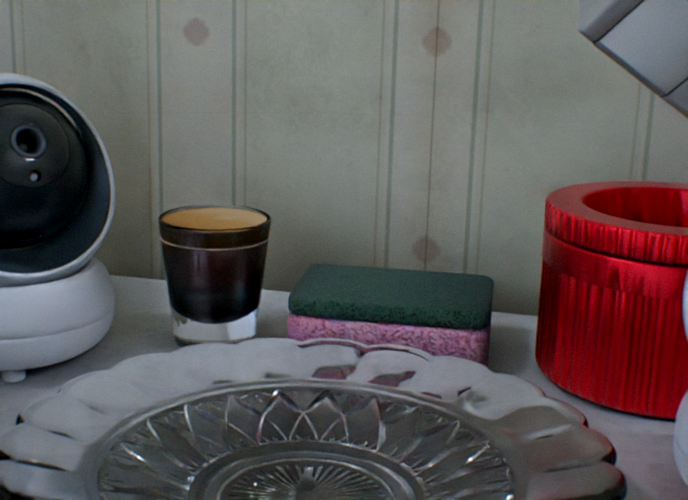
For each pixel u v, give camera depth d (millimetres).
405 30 552
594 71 536
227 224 479
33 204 436
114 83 596
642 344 422
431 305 469
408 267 584
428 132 563
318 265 525
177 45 582
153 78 590
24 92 451
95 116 604
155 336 510
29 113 438
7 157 427
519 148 554
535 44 539
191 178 600
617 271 421
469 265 576
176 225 475
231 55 577
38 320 437
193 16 576
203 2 573
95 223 467
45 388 446
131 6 583
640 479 380
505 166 558
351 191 581
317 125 576
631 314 422
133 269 623
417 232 578
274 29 568
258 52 573
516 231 565
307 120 576
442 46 550
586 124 543
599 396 438
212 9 573
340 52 563
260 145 586
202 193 601
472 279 509
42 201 438
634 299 420
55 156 439
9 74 448
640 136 539
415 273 516
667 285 413
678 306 414
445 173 566
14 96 443
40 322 438
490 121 554
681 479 381
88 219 468
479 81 550
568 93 542
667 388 423
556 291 452
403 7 549
